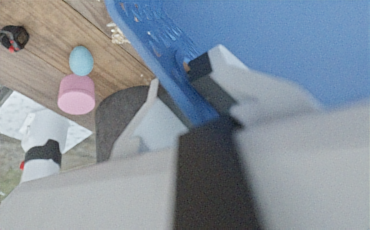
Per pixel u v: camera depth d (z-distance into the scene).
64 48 0.428
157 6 0.139
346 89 0.101
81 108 0.449
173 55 0.080
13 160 2.404
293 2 0.114
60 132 0.586
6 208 0.070
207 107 0.061
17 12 0.380
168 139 0.062
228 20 0.132
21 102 0.604
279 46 0.116
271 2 0.120
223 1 0.134
